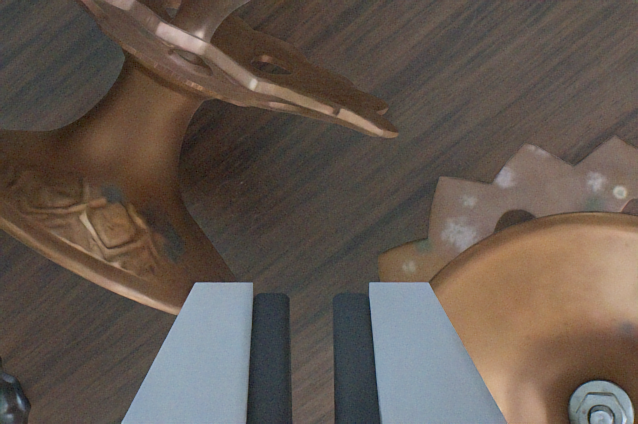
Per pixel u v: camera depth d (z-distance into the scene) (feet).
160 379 0.277
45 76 1.091
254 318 0.303
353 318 0.300
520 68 1.008
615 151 0.865
